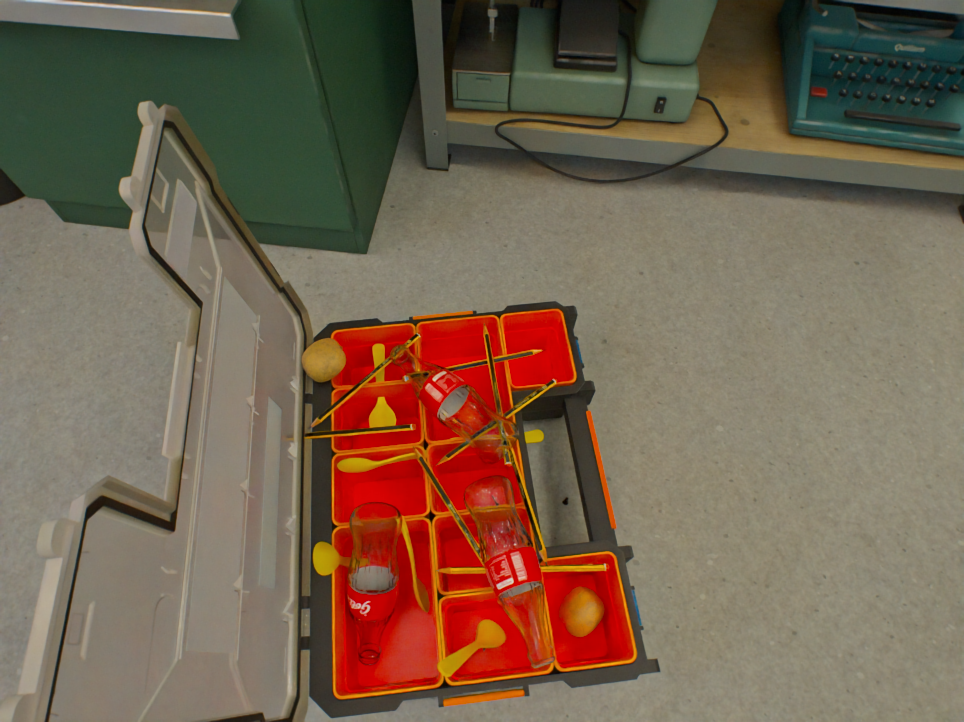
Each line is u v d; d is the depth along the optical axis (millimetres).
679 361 806
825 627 645
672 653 634
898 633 642
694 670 626
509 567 535
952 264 883
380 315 843
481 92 864
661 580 670
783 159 865
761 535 694
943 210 934
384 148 921
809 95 893
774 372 797
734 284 867
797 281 869
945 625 645
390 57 889
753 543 689
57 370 803
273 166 728
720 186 960
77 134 726
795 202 943
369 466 635
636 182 965
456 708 611
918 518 702
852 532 694
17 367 806
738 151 864
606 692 617
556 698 615
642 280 871
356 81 742
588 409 772
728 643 639
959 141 826
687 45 804
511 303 852
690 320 837
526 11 904
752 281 869
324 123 659
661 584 668
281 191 767
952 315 839
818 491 718
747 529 697
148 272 882
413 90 1077
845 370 798
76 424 765
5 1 540
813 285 865
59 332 832
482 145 922
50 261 893
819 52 882
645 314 842
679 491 720
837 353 810
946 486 720
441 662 539
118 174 781
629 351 814
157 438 755
